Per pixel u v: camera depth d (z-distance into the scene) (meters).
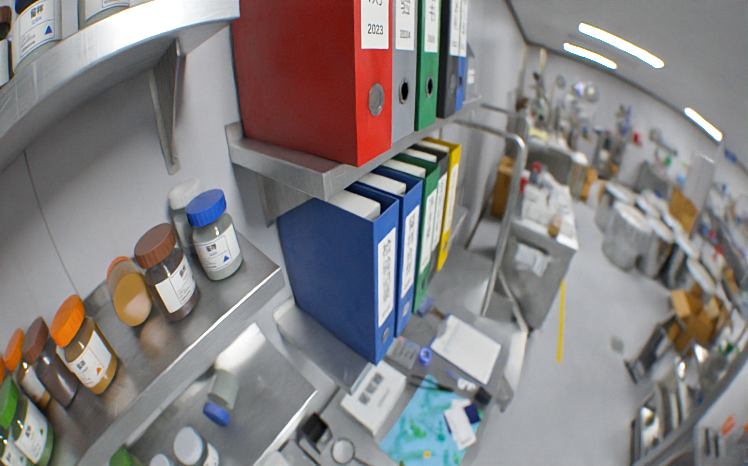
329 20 0.220
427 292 1.369
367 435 0.840
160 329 0.231
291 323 0.629
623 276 2.421
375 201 0.442
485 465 1.284
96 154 0.195
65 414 0.102
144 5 0.096
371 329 0.487
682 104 2.127
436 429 0.844
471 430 0.826
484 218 3.384
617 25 1.250
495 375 0.993
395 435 0.835
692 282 1.460
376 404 0.859
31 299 0.106
